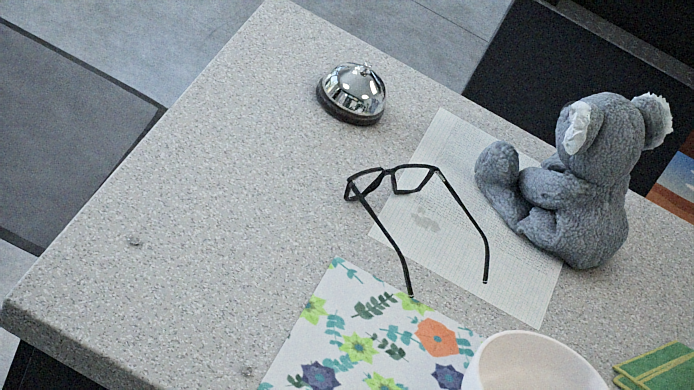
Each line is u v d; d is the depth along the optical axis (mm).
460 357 1511
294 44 1817
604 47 3021
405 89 1839
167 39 3394
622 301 1691
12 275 2675
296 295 1487
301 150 1666
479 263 1640
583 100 1660
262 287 1476
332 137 1706
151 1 3481
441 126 1809
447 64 3785
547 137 3171
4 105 2998
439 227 1660
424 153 1753
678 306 1727
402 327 1511
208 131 1626
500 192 1717
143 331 1370
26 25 3229
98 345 1336
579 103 1605
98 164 2978
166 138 1589
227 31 3511
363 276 1546
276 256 1519
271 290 1478
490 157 1703
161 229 1481
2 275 2665
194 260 1467
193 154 1587
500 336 1471
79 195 2891
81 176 2933
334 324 1475
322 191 1626
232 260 1488
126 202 1490
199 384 1349
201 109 1650
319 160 1665
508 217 1705
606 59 3033
